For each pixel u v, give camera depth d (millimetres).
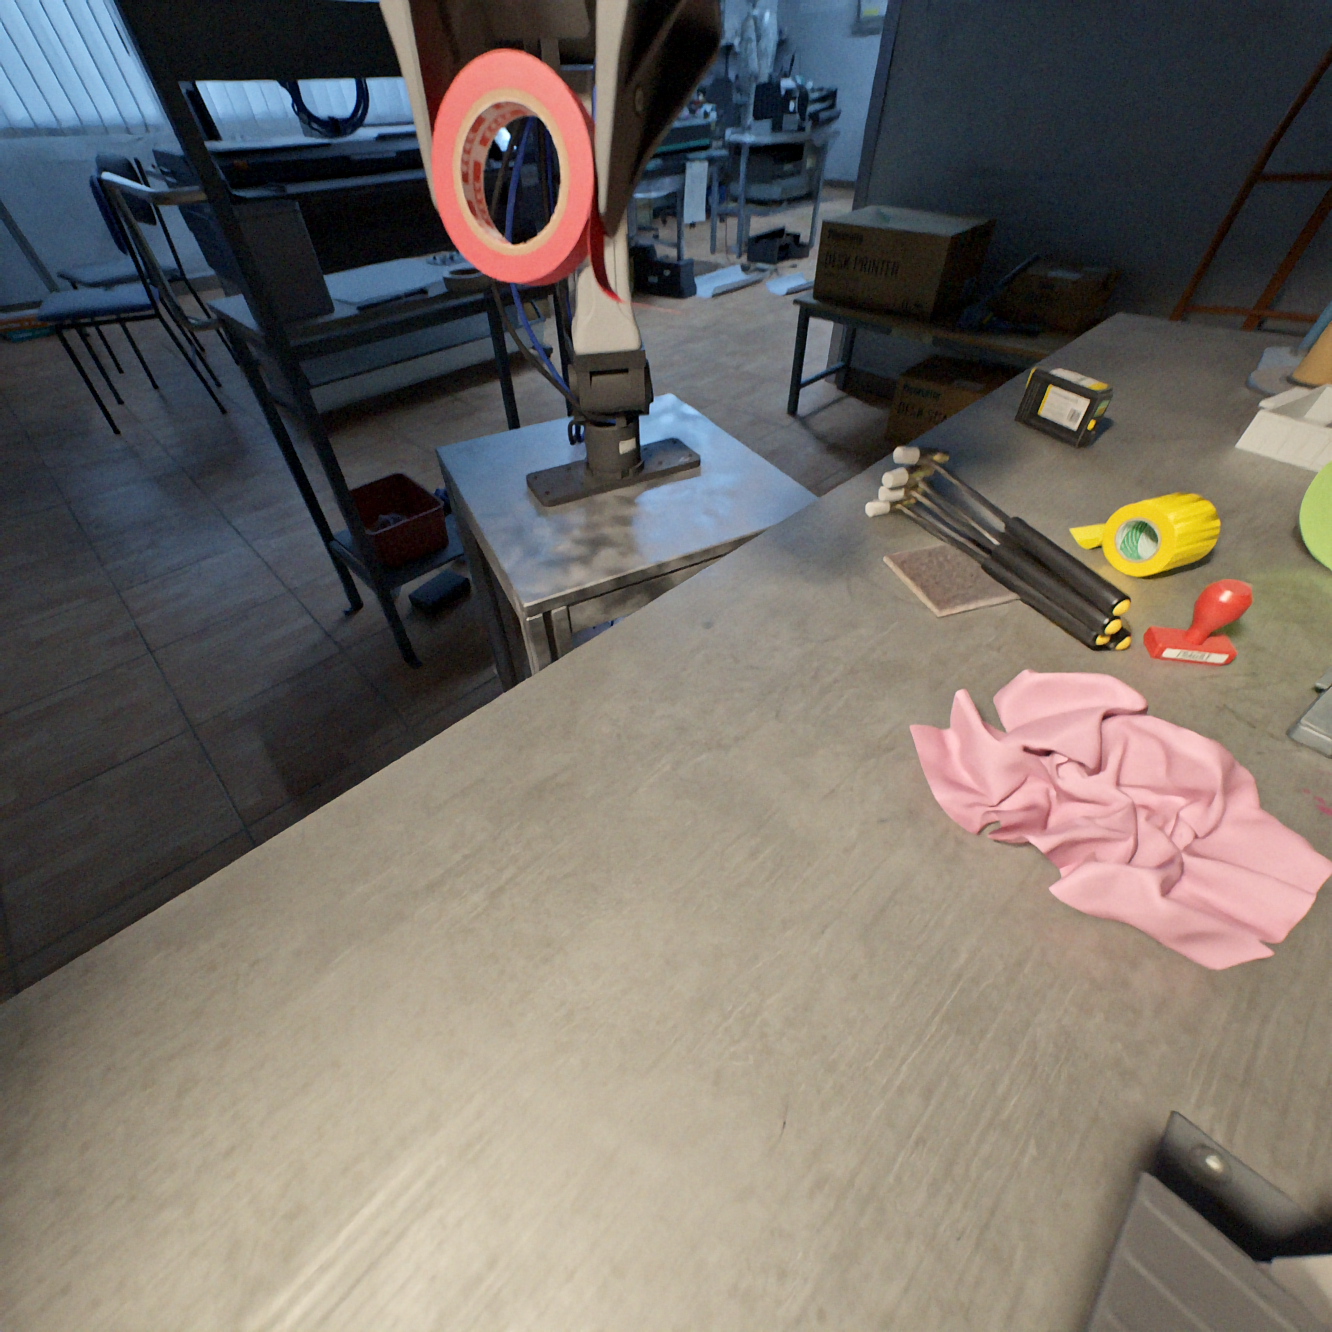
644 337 3621
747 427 2702
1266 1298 153
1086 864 294
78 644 1804
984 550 522
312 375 2977
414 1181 244
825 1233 230
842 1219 232
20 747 1532
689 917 315
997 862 330
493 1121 256
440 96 213
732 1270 224
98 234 4223
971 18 2065
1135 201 1991
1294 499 574
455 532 1722
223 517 2300
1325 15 1619
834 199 6744
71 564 2103
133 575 2048
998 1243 227
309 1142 254
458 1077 268
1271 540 530
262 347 1211
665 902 321
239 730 1548
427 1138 253
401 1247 231
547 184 548
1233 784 324
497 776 381
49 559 2128
